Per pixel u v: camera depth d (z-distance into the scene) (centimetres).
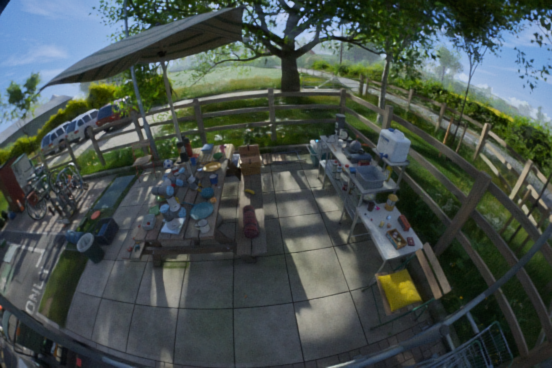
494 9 99.6
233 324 150.7
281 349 132.6
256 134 455.5
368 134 480.5
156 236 141.4
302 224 253.0
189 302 164.1
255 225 180.2
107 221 229.5
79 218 247.6
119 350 103.9
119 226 241.6
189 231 147.7
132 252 157.8
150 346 118.4
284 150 422.1
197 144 441.8
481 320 106.0
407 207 245.1
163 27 90.2
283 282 187.6
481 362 41.3
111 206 278.6
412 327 134.1
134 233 178.4
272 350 131.8
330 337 139.6
